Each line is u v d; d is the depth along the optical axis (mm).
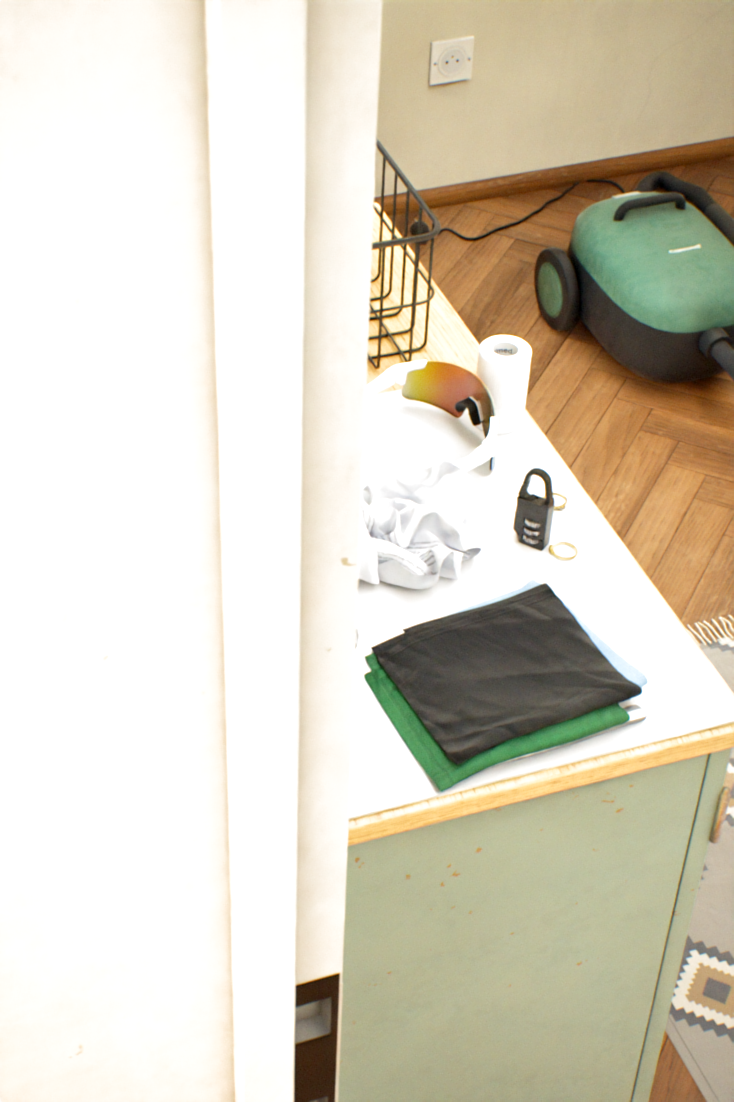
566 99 3565
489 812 1305
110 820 802
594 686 1315
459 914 1376
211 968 899
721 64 3638
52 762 765
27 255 604
